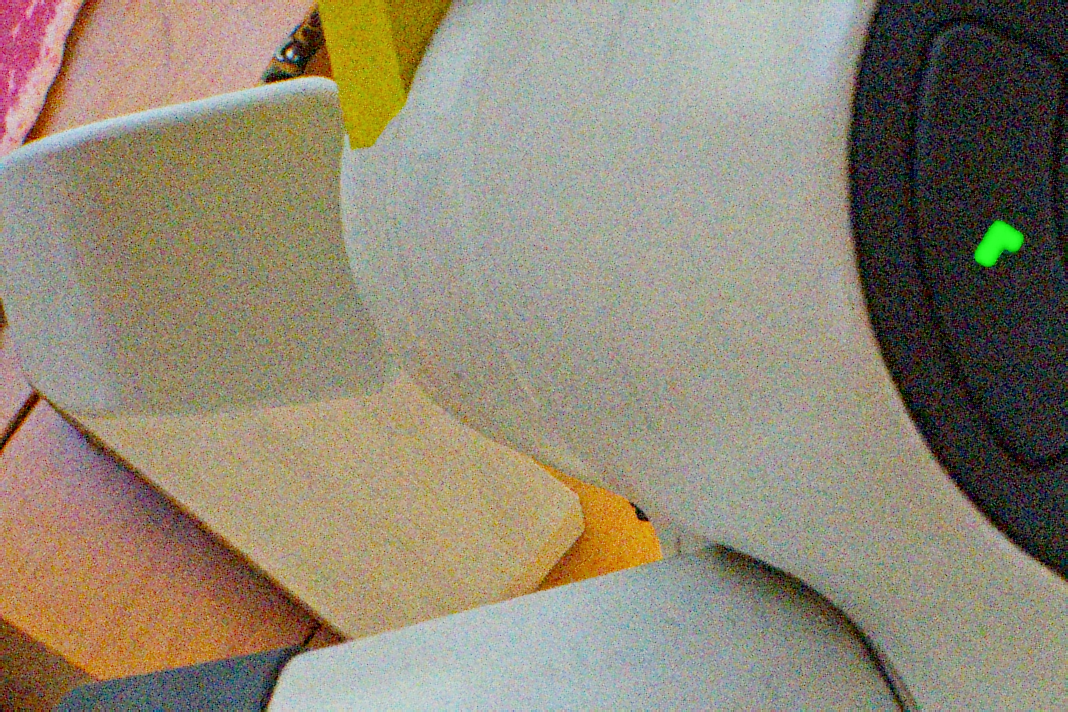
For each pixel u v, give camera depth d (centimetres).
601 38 15.7
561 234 16.6
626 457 18.2
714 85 13.7
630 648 19.1
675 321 14.9
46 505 70.4
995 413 12.8
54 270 29.3
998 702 16.2
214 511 66.3
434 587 65.6
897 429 13.0
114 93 73.9
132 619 69.4
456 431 66.8
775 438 14.4
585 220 16.0
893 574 14.9
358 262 26.8
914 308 12.6
